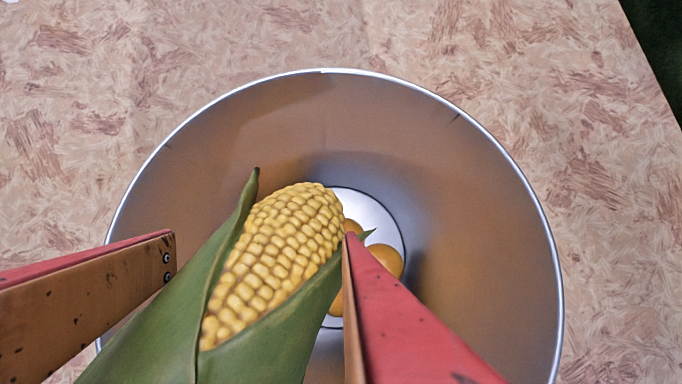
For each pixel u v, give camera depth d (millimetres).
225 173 254
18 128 482
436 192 281
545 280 174
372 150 297
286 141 272
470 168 214
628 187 466
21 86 494
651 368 423
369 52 504
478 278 244
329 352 351
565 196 464
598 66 500
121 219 174
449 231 290
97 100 490
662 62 1471
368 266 61
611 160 473
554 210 460
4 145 477
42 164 472
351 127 259
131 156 474
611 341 429
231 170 258
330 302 103
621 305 437
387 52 504
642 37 1498
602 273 444
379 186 392
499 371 191
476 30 511
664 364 424
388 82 188
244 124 218
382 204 451
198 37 509
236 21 514
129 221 180
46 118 484
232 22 513
